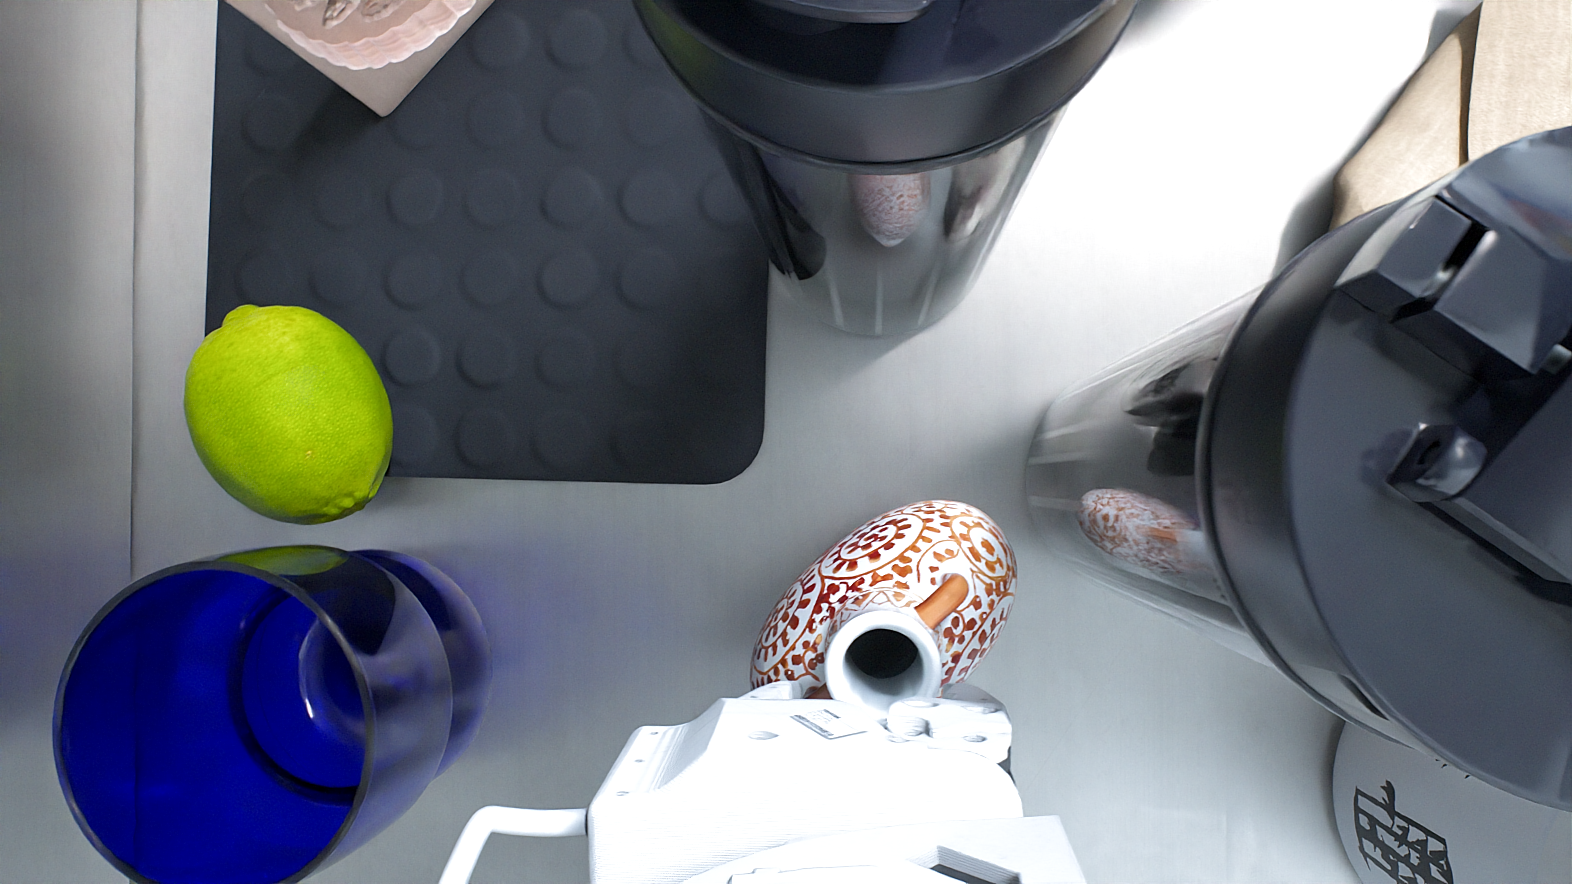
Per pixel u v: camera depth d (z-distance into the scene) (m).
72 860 0.333
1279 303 0.134
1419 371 0.115
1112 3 0.118
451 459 0.350
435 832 0.351
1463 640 0.114
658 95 0.346
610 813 0.159
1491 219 0.106
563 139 0.349
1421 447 0.112
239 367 0.299
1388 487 0.115
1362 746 0.305
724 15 0.122
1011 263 0.338
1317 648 0.121
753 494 0.344
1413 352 0.115
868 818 0.156
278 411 0.298
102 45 0.347
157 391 0.362
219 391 0.298
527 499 0.350
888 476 0.341
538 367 0.348
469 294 0.351
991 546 0.274
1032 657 0.336
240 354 0.301
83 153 0.338
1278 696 0.329
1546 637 0.113
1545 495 0.105
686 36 0.125
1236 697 0.330
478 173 0.351
